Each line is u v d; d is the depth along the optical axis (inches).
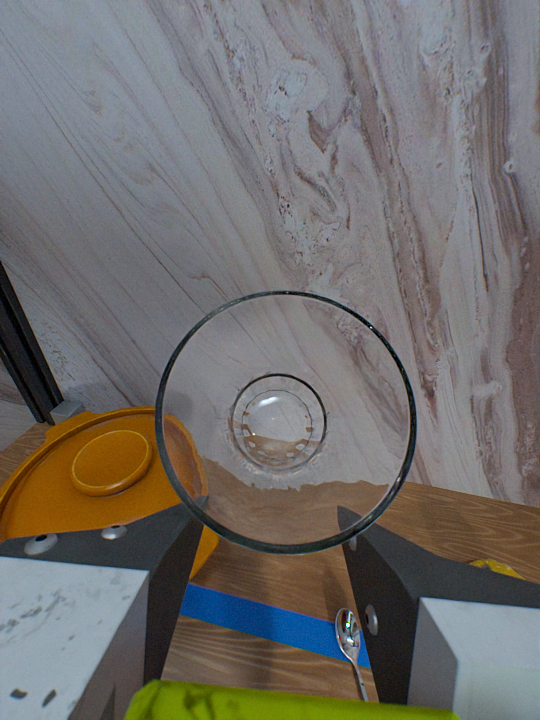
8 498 11.32
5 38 9.87
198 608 12.68
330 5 8.12
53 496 10.37
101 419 15.02
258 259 12.60
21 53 10.02
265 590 13.46
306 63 8.87
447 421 15.77
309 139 9.91
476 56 8.16
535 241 10.38
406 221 10.77
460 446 16.63
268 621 12.51
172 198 11.82
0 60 10.24
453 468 17.76
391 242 11.26
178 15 8.79
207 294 14.04
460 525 16.95
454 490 18.90
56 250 14.18
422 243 11.08
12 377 18.25
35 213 13.29
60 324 16.94
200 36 8.96
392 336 13.51
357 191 10.51
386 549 2.92
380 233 11.15
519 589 2.35
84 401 20.79
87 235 13.43
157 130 10.57
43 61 10.03
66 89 10.37
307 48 8.69
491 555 15.66
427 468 18.18
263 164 10.57
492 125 8.90
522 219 10.09
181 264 13.39
